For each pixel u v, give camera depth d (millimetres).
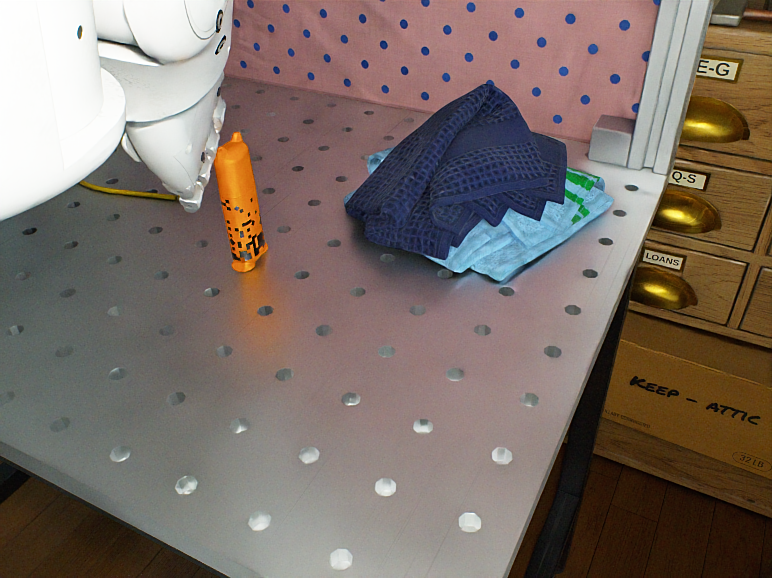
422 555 366
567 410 443
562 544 943
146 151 345
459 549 368
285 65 867
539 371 471
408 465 412
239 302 540
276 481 406
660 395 1057
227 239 611
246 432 436
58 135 171
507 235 582
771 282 799
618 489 1265
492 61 737
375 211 575
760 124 710
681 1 594
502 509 387
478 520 385
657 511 1226
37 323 527
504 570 358
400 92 811
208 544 374
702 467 1060
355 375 473
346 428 436
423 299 536
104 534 1221
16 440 436
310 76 859
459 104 614
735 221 779
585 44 682
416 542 372
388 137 769
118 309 543
